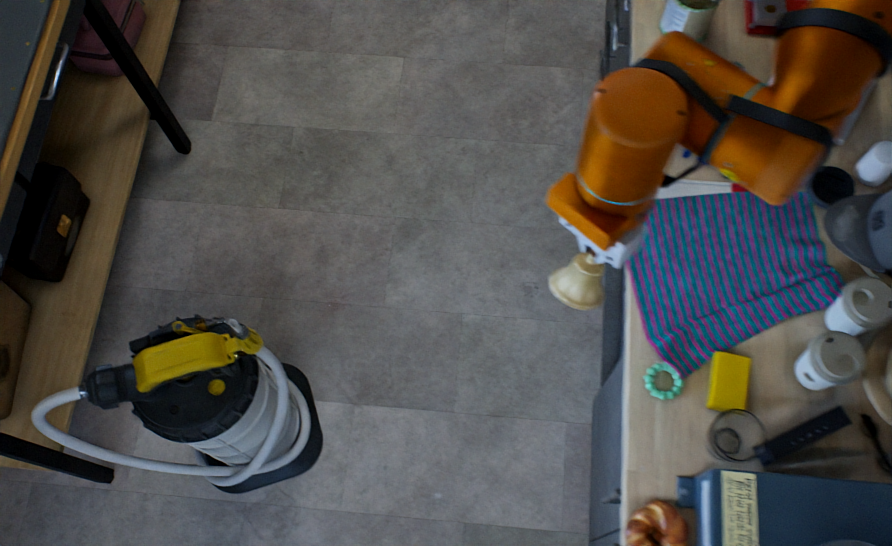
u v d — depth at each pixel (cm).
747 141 83.1
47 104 180.2
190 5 284.4
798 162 81.3
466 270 247.2
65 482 226.7
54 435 174.4
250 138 264.9
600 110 81.2
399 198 256.3
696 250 149.6
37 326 216.7
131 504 224.2
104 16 201.2
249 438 193.3
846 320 137.1
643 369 142.2
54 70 181.9
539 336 239.4
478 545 218.9
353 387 234.9
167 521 222.5
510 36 277.4
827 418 132.6
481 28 278.8
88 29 234.0
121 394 164.5
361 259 249.1
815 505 124.0
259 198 257.1
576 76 271.3
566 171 258.7
